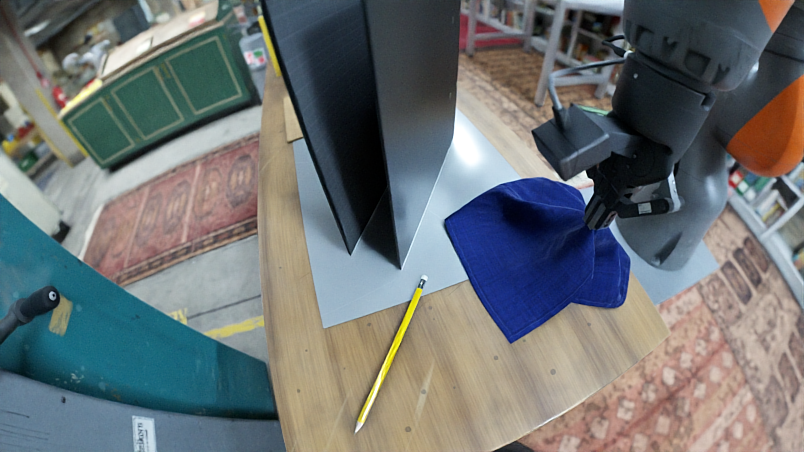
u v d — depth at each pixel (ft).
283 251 1.221
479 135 1.583
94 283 1.142
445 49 0.921
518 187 1.281
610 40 0.584
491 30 10.039
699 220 1.229
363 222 1.205
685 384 2.458
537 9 7.668
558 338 0.908
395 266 1.133
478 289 1.046
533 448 2.470
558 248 0.955
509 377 0.855
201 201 5.142
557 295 0.932
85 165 7.618
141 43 4.725
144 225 4.958
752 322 2.603
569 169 0.552
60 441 0.507
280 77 2.412
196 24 4.848
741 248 3.408
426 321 0.999
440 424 0.792
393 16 0.474
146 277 4.170
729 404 2.076
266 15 0.427
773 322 2.455
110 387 1.003
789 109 0.467
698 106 0.375
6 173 3.082
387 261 1.149
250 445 1.920
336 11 0.614
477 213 1.229
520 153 1.479
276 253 1.218
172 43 4.916
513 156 1.467
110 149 6.023
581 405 2.650
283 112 1.958
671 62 0.348
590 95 6.553
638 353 0.821
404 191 0.875
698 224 1.249
